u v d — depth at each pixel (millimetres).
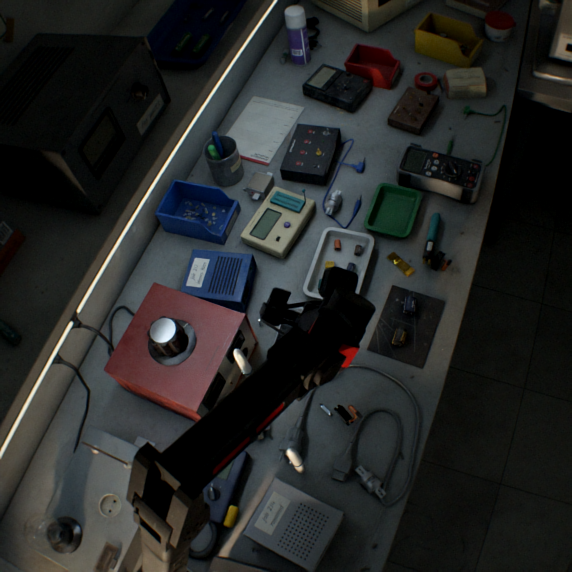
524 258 1949
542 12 1462
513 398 1708
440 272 1105
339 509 910
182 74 822
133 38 680
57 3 780
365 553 867
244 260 1118
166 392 913
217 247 1212
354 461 948
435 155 1191
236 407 623
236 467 944
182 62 805
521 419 1670
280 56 1506
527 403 1692
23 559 929
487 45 1425
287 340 693
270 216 1194
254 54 1475
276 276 1155
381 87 1386
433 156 1192
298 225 1171
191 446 589
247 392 643
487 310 1872
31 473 1013
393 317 1069
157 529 591
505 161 1981
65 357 1067
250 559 888
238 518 926
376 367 1028
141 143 745
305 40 1402
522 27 1450
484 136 1264
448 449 1663
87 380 1098
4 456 952
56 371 1049
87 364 1116
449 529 1543
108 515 890
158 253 1228
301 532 848
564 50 1312
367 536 881
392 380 1011
